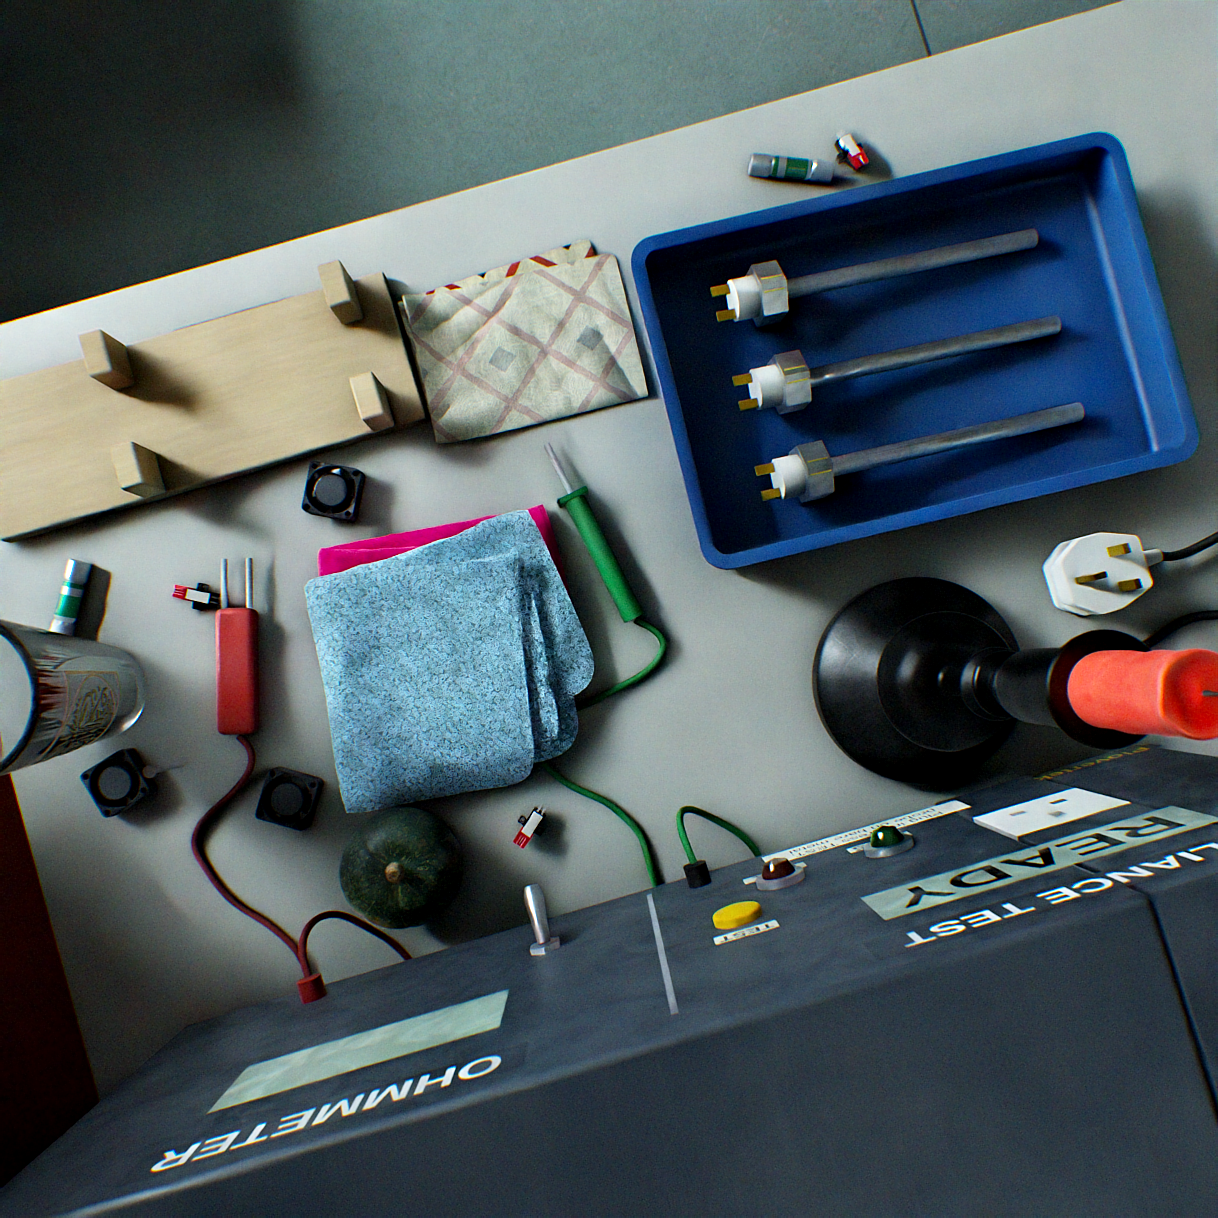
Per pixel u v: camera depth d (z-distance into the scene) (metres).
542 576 0.628
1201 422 0.648
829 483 0.611
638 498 0.647
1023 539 0.645
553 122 1.577
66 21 1.585
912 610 0.615
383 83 1.580
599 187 0.655
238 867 0.638
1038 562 0.645
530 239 0.654
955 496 0.644
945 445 0.626
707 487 0.644
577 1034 0.397
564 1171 0.365
